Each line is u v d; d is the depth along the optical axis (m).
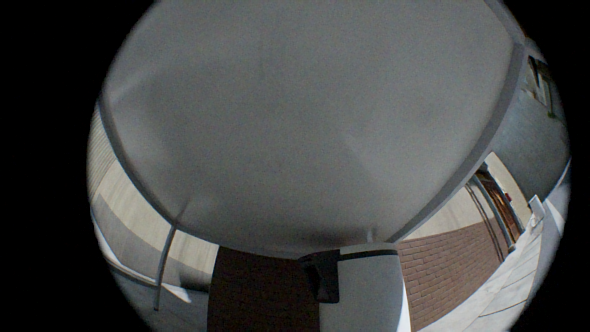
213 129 0.230
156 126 0.190
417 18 0.112
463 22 0.087
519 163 4.161
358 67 0.179
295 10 0.115
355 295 0.333
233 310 0.510
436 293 0.747
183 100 0.174
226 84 0.177
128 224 0.418
